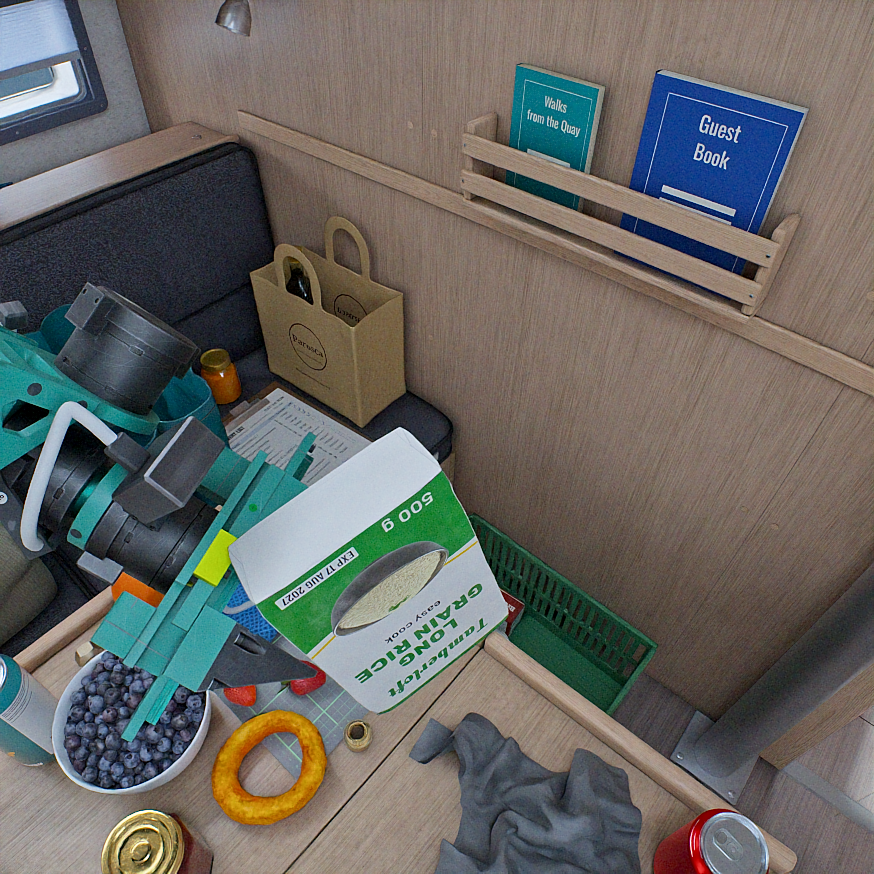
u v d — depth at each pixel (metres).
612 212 0.845
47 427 0.294
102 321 0.322
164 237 1.208
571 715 0.657
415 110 0.967
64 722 0.589
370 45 0.951
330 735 0.642
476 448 1.372
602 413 1.066
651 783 0.614
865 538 0.858
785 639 1.070
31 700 0.555
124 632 0.321
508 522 1.452
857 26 0.559
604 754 0.634
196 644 0.338
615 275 0.888
